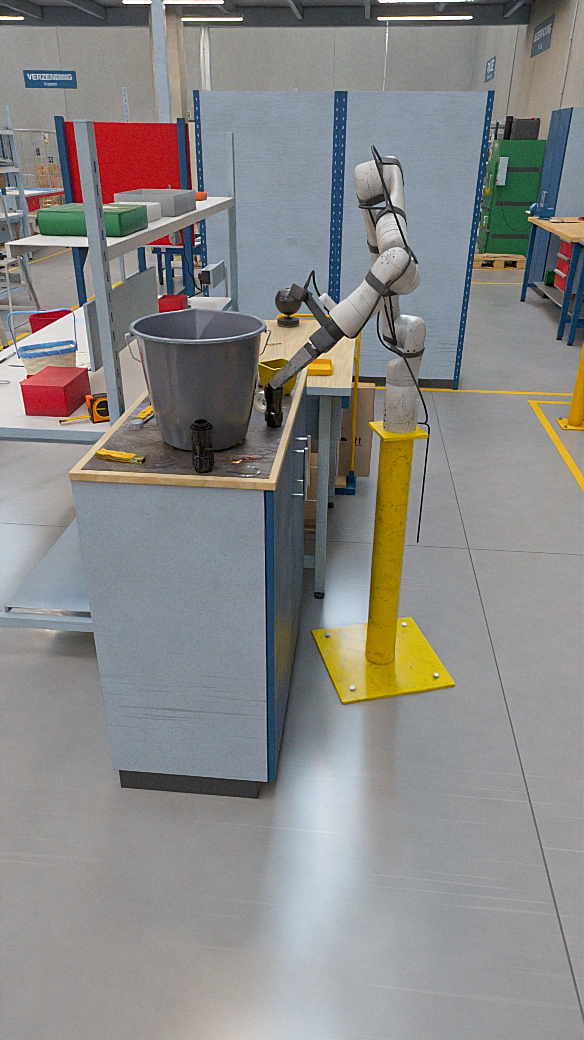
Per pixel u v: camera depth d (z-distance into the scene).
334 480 3.530
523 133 10.354
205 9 12.745
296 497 2.170
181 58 11.995
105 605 1.726
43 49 19.913
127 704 1.869
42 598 2.513
